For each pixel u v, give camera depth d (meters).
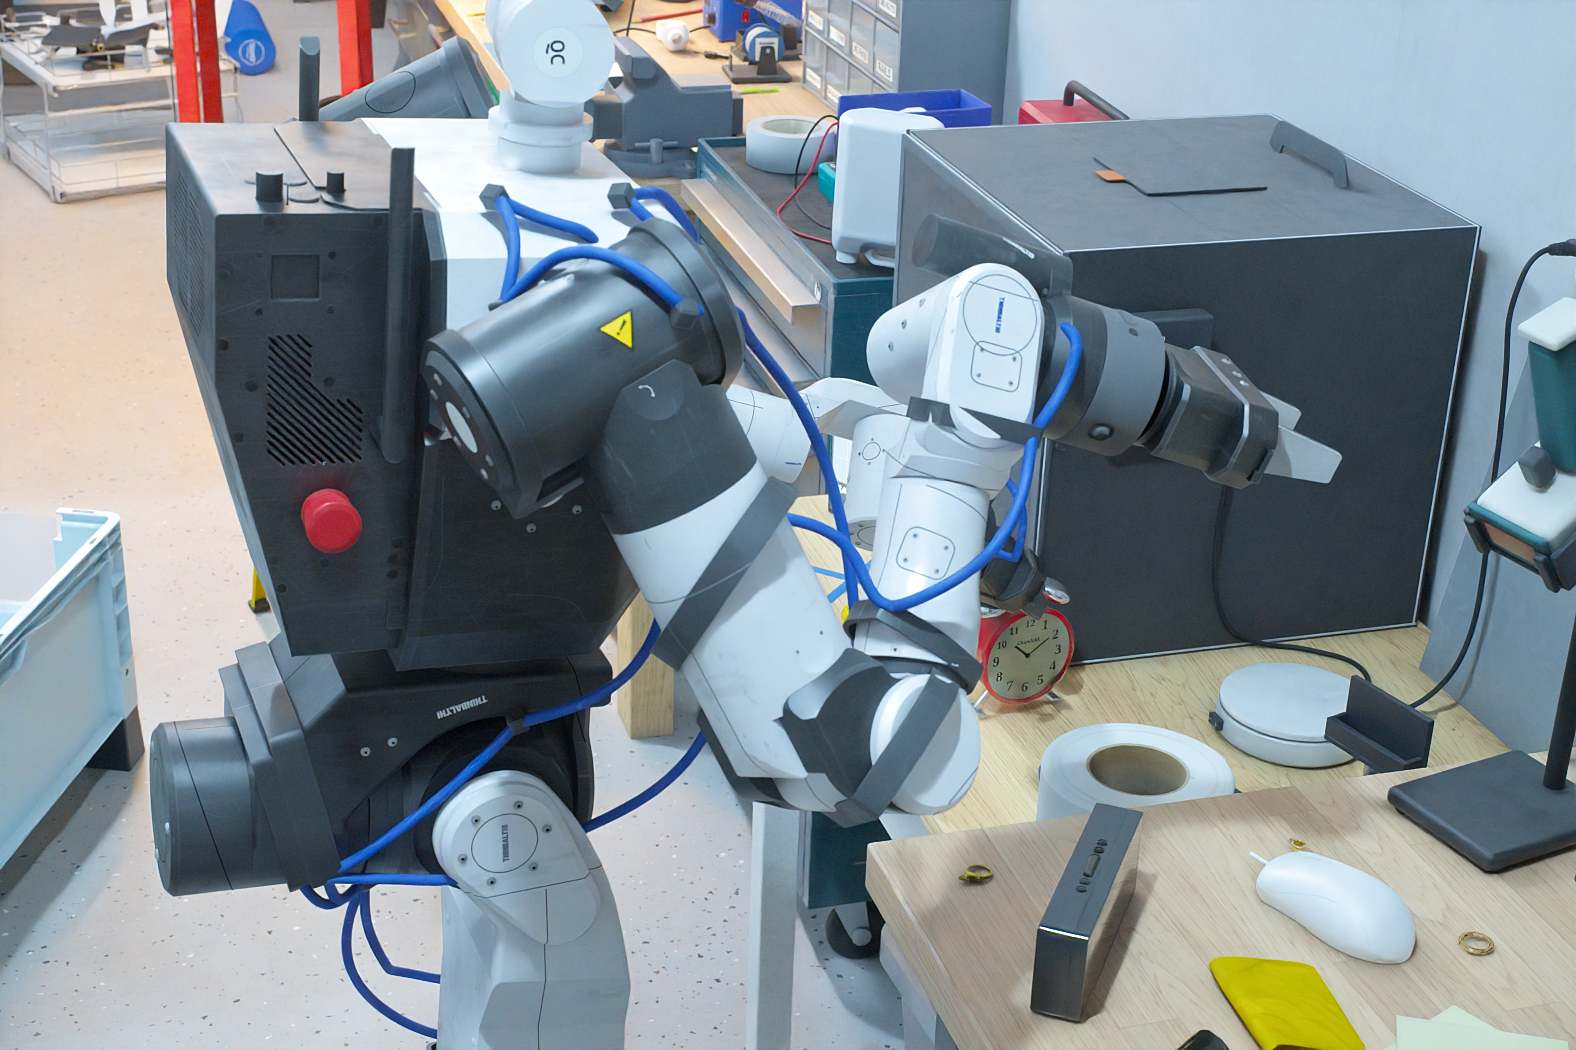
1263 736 2.037
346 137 1.406
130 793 3.362
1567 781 1.706
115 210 5.940
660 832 3.315
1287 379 2.138
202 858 1.442
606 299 1.181
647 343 1.182
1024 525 1.894
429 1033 1.722
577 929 1.535
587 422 1.180
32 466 4.429
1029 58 3.200
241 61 7.245
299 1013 2.900
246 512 1.373
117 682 3.352
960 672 1.318
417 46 5.025
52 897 3.114
